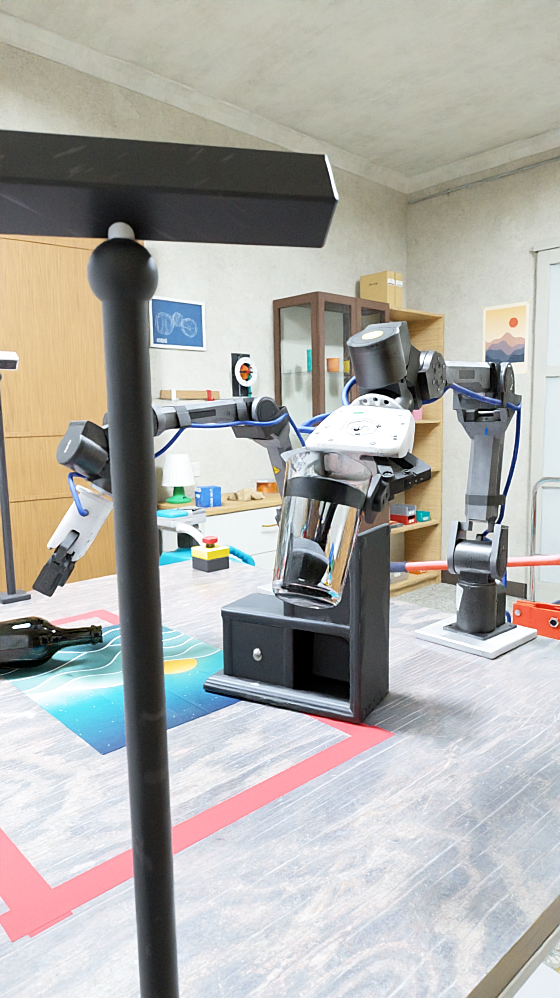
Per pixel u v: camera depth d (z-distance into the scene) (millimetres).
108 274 247
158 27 2582
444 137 3661
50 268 2607
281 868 543
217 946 464
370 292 3976
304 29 2614
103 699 878
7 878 537
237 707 847
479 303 4077
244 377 3488
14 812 628
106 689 910
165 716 283
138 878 287
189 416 1094
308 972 441
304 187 257
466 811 616
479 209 4010
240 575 1556
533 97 3216
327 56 2813
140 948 292
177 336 3192
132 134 2944
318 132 3565
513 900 503
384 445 638
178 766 706
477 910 493
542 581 3940
